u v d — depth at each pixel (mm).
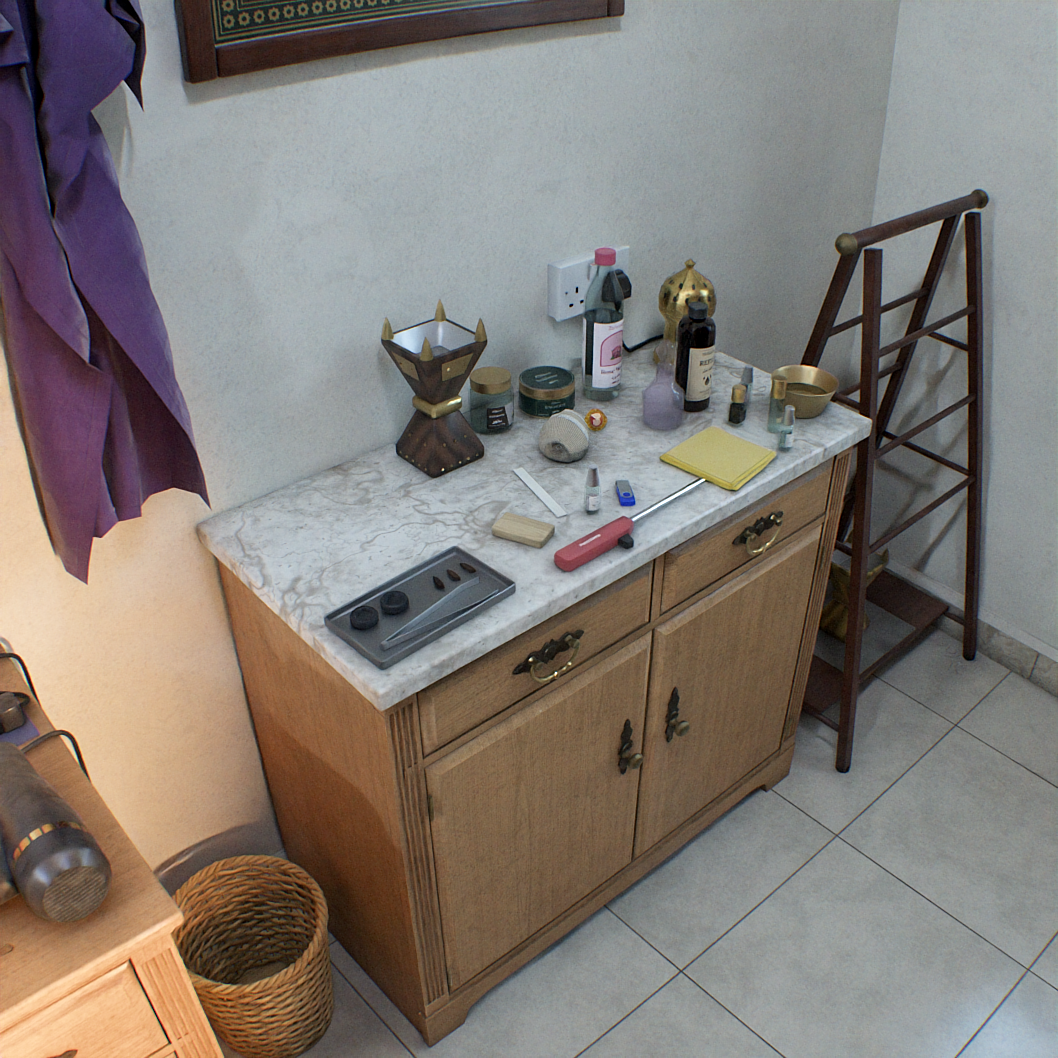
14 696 1125
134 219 1144
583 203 1600
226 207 1215
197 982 1412
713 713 1721
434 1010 1570
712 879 1886
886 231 1684
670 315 1684
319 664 1273
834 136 1949
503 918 1566
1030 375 2030
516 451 1531
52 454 1133
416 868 1366
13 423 1154
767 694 1832
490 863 1467
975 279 1903
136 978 967
